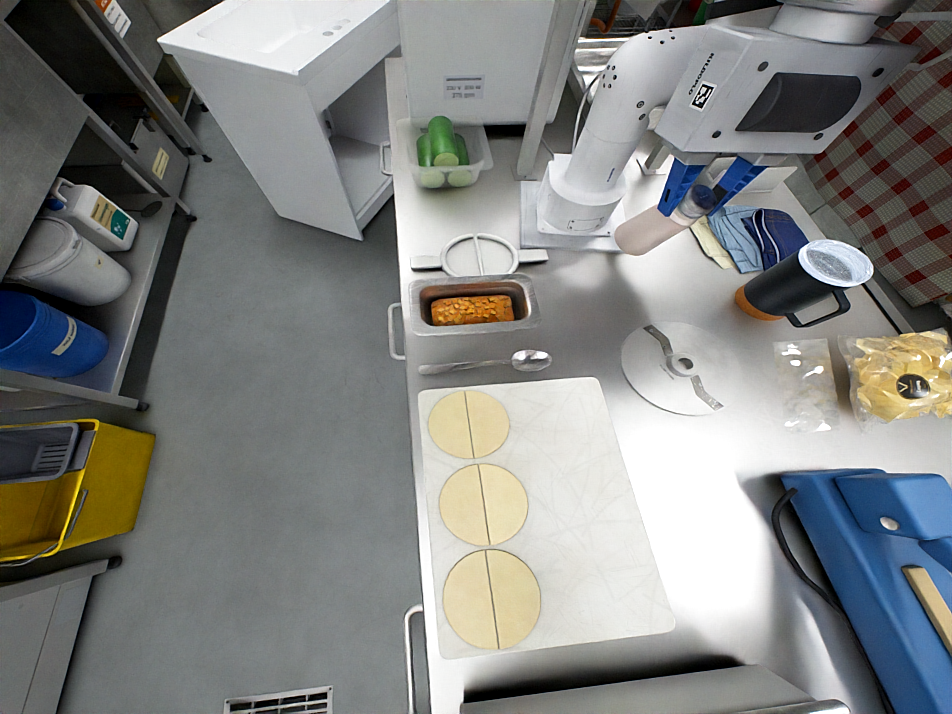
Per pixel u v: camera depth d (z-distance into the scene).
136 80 1.607
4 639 0.880
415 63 0.607
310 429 1.341
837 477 0.402
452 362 0.518
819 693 0.365
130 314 1.350
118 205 1.591
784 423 0.489
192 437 1.318
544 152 0.727
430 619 0.385
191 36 1.077
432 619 0.385
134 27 1.616
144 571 1.133
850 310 0.574
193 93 2.057
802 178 1.685
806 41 0.240
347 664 1.045
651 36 0.374
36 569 1.129
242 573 1.137
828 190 0.393
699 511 0.438
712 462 0.464
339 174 1.364
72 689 1.007
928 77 0.309
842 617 0.391
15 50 0.999
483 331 0.516
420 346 0.528
